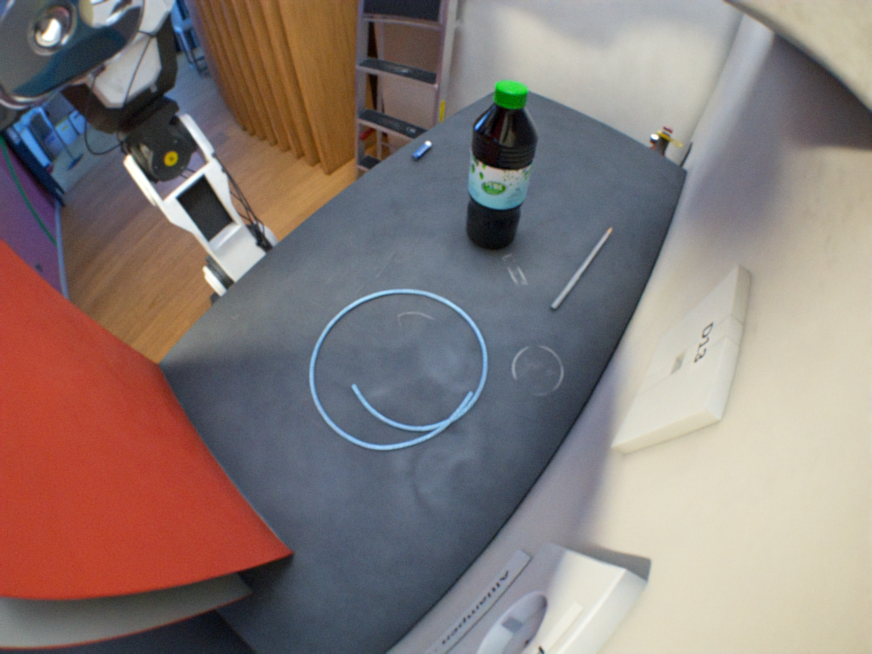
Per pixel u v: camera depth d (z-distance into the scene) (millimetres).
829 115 62
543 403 334
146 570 101
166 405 292
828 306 54
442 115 1129
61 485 87
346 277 409
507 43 921
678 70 635
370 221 451
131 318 1433
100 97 317
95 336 231
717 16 432
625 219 452
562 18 738
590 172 500
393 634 230
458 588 240
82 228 1861
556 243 429
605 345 362
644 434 131
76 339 192
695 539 64
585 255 420
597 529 125
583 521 145
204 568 144
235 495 273
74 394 148
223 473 292
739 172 192
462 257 419
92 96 303
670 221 454
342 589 251
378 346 367
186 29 2430
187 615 145
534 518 223
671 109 740
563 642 64
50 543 56
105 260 1654
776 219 107
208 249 667
